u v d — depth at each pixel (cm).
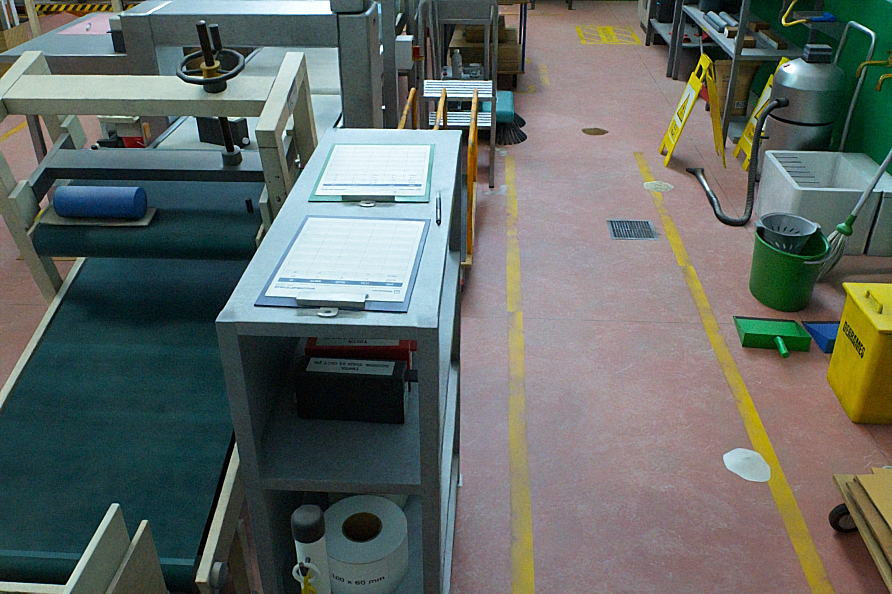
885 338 244.8
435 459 125.6
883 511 202.4
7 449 192.2
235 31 291.3
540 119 538.7
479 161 470.9
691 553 215.9
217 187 228.3
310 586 107.1
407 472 131.0
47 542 174.3
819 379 283.9
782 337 297.3
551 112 552.0
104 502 181.3
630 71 645.2
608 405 271.6
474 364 292.7
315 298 117.6
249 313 116.6
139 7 299.5
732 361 293.6
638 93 591.4
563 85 610.1
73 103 203.8
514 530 223.2
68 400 202.8
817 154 390.9
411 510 168.7
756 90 559.2
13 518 178.7
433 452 124.9
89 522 177.7
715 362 293.2
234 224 214.3
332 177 160.9
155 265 239.3
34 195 216.2
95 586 137.1
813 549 216.6
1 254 370.0
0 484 185.1
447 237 138.3
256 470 128.9
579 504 231.9
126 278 235.4
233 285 232.4
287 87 204.6
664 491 236.2
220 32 291.8
